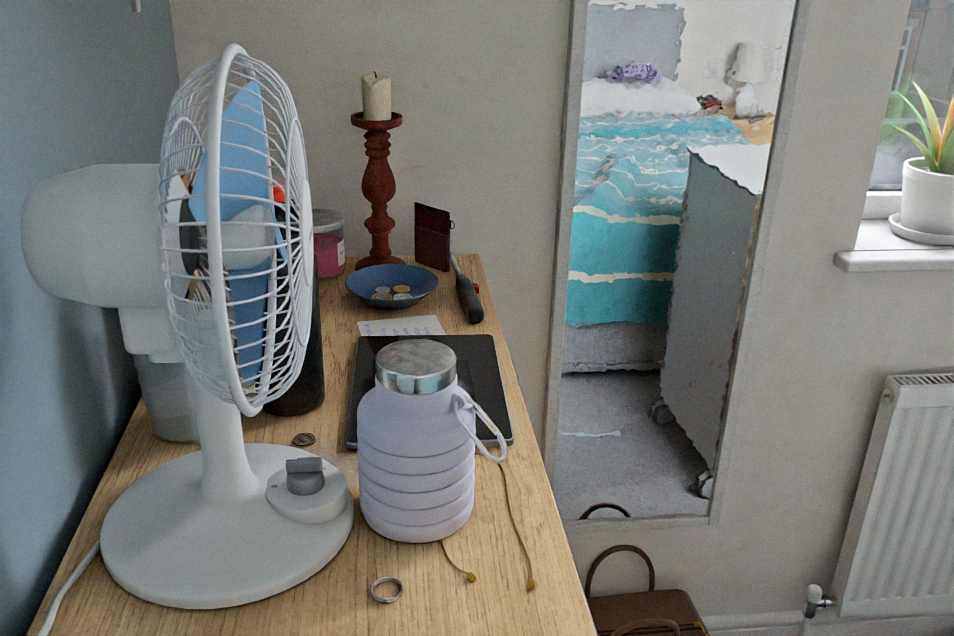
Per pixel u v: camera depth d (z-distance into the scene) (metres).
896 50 1.328
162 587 0.645
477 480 0.803
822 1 1.283
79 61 0.822
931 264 1.443
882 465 1.589
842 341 1.549
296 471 0.718
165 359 0.649
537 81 1.288
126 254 0.573
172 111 0.574
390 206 1.347
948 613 1.869
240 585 0.649
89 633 0.623
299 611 0.647
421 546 0.717
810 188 1.412
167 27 1.171
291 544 0.684
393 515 0.704
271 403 0.888
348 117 1.281
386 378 0.675
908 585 1.732
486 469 0.819
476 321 1.107
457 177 1.339
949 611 1.866
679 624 1.650
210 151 0.501
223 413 0.675
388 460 0.682
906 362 1.585
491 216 1.373
